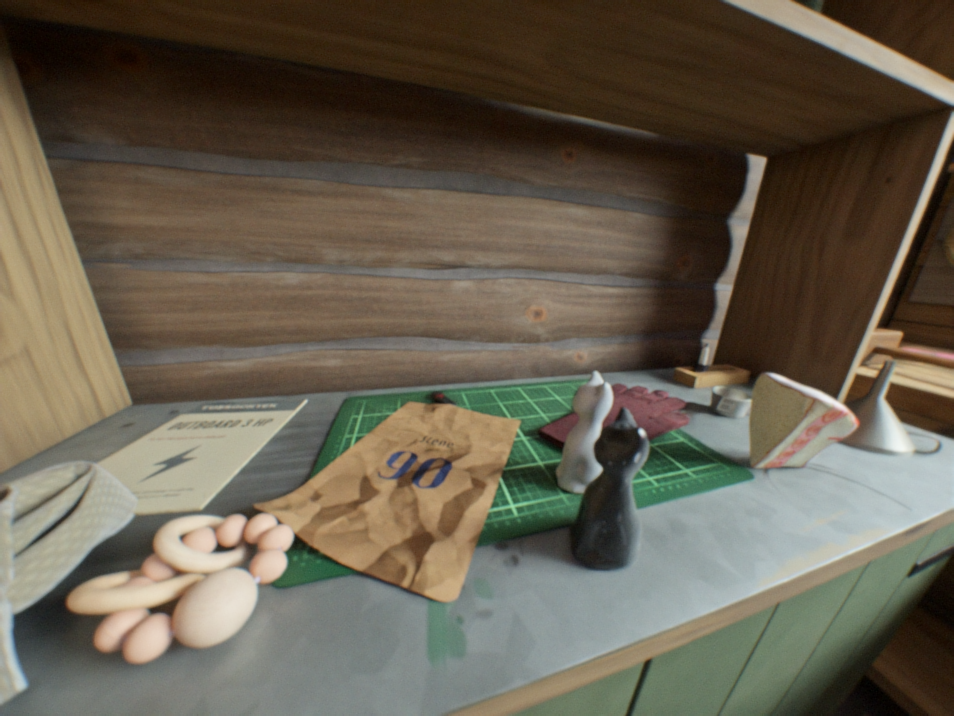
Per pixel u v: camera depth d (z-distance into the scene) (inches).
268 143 14.98
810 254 20.12
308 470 11.65
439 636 6.53
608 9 10.21
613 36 11.41
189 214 14.94
